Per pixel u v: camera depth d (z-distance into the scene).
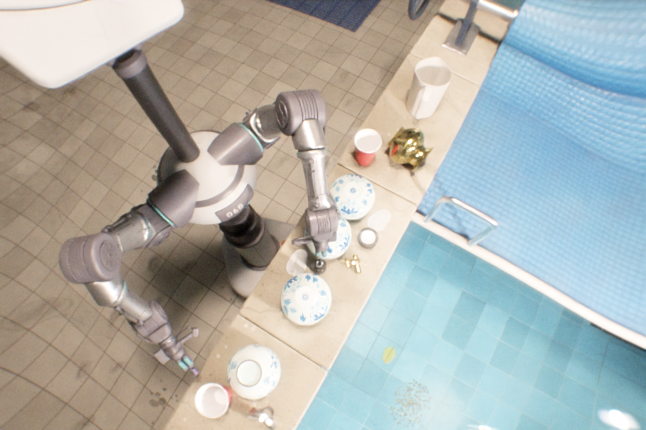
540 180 1.185
